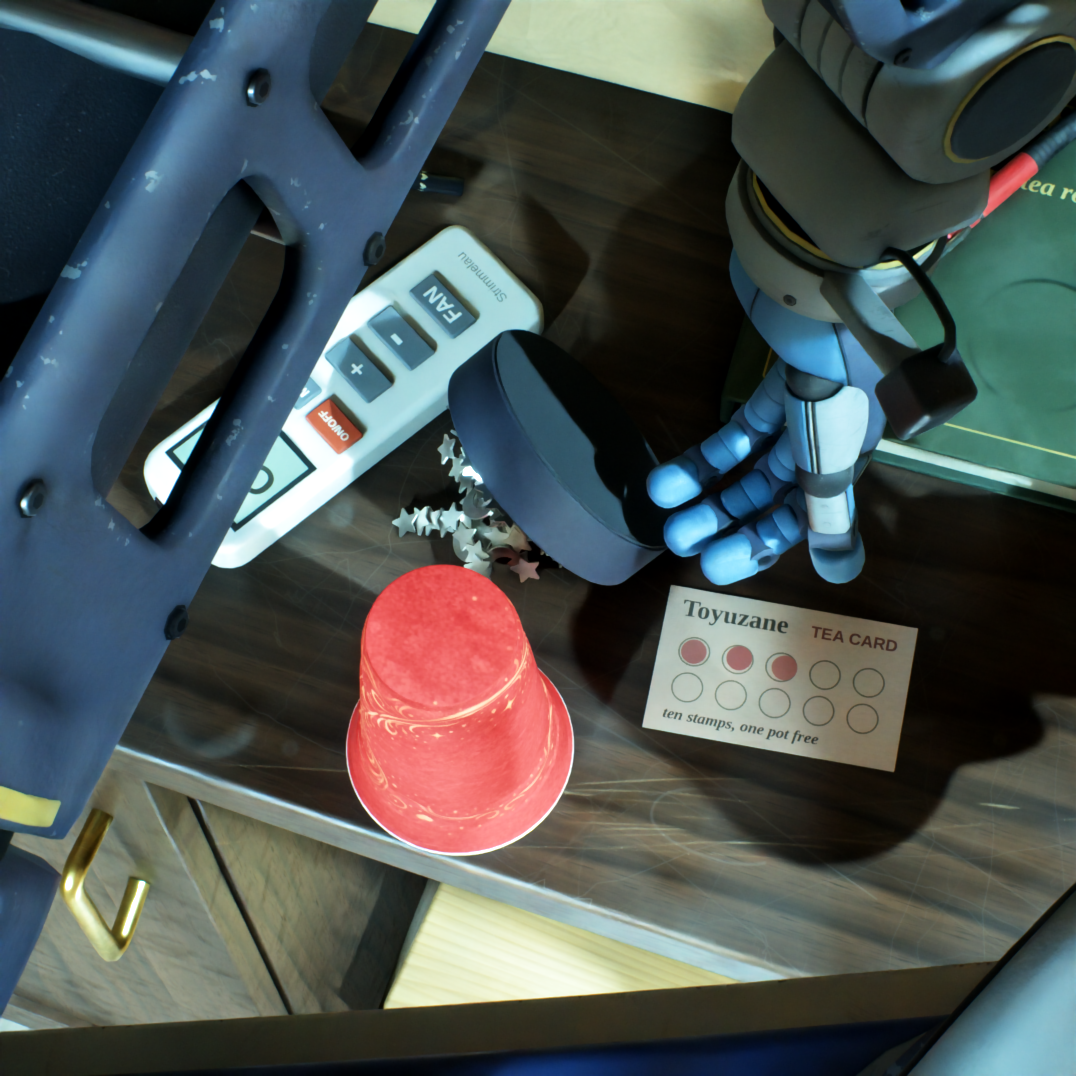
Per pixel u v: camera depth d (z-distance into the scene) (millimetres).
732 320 1066
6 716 396
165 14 418
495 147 1098
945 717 1001
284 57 409
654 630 1017
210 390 1060
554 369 1004
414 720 901
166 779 1016
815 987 626
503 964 1533
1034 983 375
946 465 1035
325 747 1003
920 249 825
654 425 1049
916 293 833
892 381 764
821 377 860
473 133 1101
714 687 1007
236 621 1022
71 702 416
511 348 984
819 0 724
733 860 982
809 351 851
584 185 1090
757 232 819
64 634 411
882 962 966
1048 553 1025
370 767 969
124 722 437
